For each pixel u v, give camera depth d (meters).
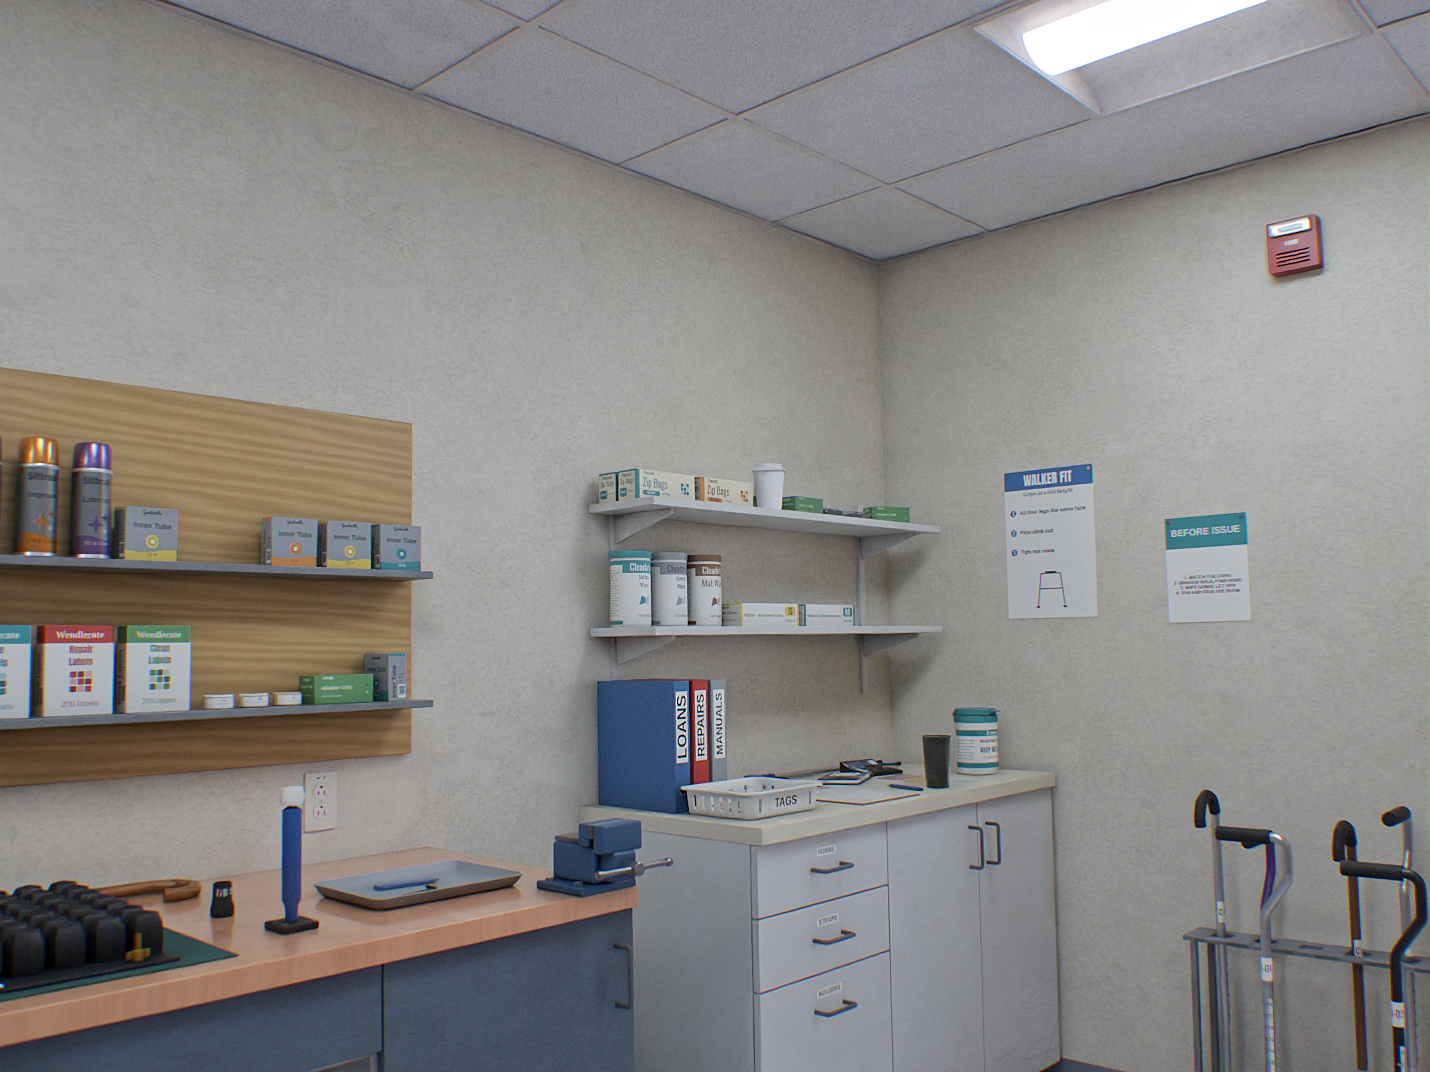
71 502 2.016
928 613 3.740
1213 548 3.145
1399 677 2.825
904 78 2.635
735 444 3.368
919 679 3.750
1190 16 2.383
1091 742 3.351
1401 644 2.826
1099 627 3.353
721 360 3.351
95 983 1.499
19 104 2.062
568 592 2.890
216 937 1.746
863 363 3.844
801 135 2.927
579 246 2.997
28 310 2.052
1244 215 3.132
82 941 1.549
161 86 2.250
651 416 3.137
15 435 2.007
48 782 2.005
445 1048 1.817
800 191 3.294
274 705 2.252
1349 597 2.912
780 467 3.177
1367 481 2.897
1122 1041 3.240
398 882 2.099
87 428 2.095
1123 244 3.360
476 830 2.648
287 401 2.396
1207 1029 3.086
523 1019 1.926
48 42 2.104
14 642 1.912
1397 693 2.826
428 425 2.636
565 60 2.527
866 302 3.882
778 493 3.177
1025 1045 3.197
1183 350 3.228
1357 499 2.910
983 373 3.650
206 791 2.219
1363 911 2.849
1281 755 3.001
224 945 1.697
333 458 2.442
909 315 3.846
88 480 2.010
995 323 3.630
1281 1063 2.956
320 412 2.428
